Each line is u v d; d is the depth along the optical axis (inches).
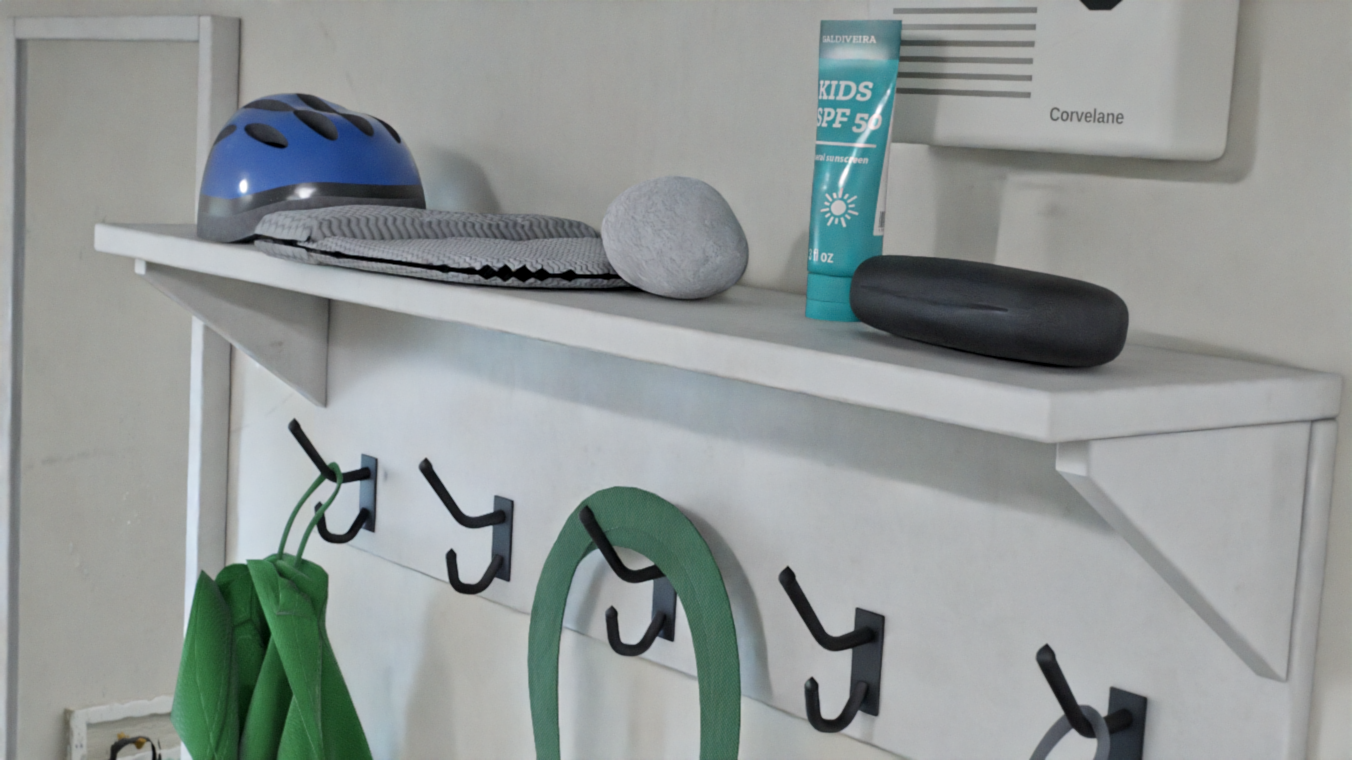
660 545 47.83
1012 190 41.24
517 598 54.14
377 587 61.03
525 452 53.59
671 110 49.50
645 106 50.27
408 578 59.66
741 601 47.12
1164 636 37.89
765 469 46.30
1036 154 40.72
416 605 59.38
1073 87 37.35
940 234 42.81
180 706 57.45
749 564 46.86
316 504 58.72
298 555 57.95
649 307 40.75
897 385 33.02
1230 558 34.26
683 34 49.04
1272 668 35.57
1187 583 33.73
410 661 59.75
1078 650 39.48
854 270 39.88
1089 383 32.04
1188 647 37.48
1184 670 37.57
